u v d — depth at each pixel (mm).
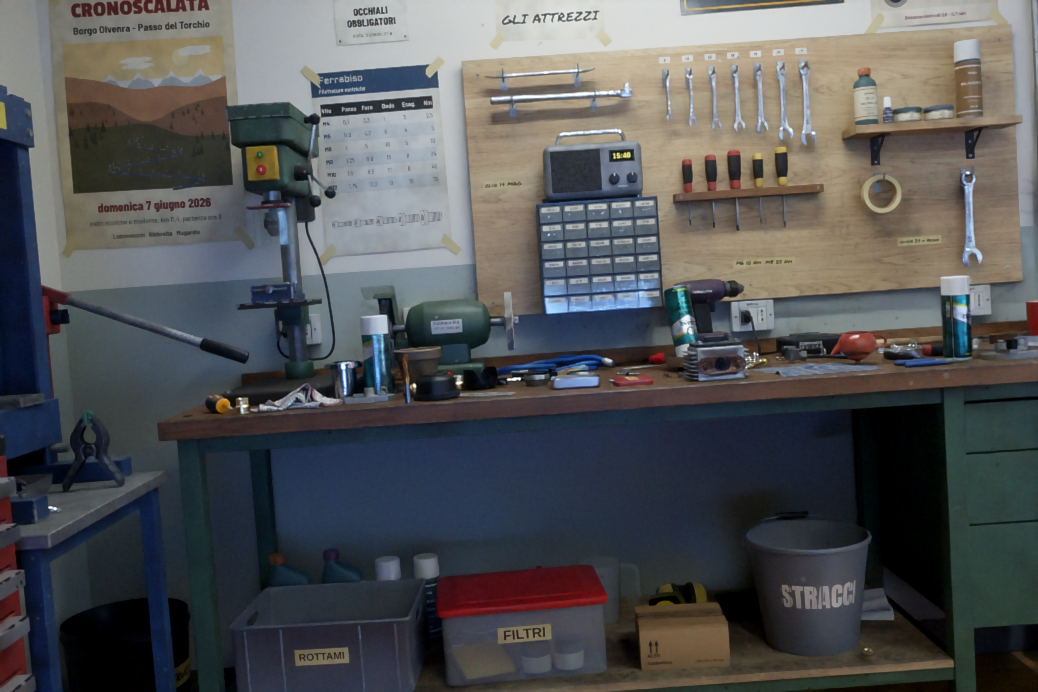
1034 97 2845
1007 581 2289
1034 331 2741
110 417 2880
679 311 2513
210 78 2827
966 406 2266
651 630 2321
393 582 2580
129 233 2849
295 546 2904
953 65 2811
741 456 2897
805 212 2831
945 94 2815
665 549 2911
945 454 2243
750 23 2830
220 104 2831
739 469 2899
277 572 2633
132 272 2858
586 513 2903
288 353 2873
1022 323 2861
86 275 2858
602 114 2812
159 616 2144
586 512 2903
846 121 2817
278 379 2681
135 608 2711
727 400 2184
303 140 2561
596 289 2700
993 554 2285
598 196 2725
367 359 2333
